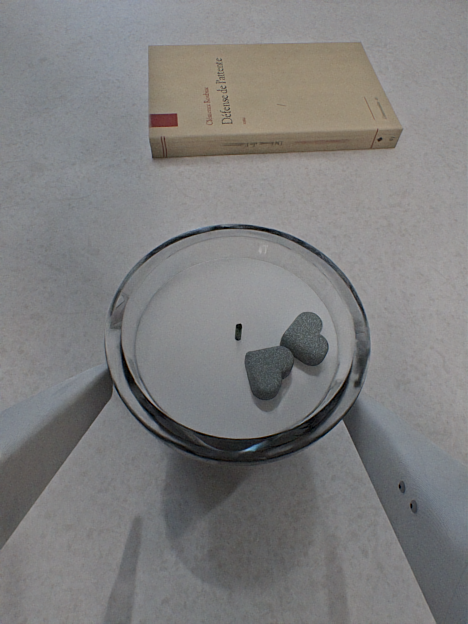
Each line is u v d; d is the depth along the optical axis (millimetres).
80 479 199
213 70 347
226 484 200
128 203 291
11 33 398
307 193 304
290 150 323
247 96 330
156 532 189
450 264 275
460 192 311
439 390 230
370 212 297
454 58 408
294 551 187
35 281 255
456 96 375
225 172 312
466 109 365
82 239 273
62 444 106
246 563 184
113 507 193
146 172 308
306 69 354
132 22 418
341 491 201
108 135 328
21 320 241
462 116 360
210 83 337
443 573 72
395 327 249
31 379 223
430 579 77
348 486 202
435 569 75
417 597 180
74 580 178
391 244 282
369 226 290
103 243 272
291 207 296
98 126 333
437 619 73
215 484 200
